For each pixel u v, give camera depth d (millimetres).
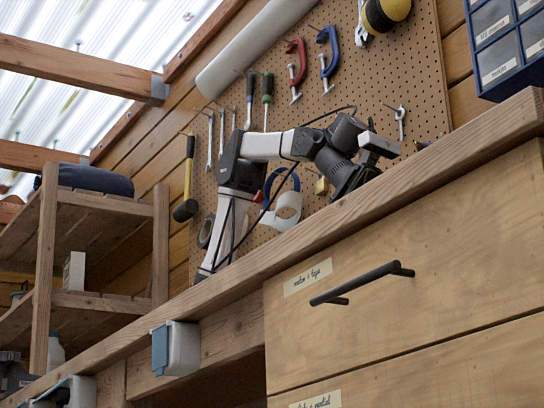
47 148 3952
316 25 2401
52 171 2954
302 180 2328
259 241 2477
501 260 861
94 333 3392
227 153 1856
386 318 1003
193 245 2862
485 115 881
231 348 1367
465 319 891
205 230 2701
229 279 1307
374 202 1021
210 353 1426
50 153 3951
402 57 2028
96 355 1756
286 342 1183
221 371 1911
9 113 3659
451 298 914
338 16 2308
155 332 1487
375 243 1046
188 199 2823
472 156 891
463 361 883
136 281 3311
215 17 3003
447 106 1881
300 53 2411
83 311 3091
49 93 3605
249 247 2523
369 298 1038
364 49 2173
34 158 3901
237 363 1837
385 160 2019
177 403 2290
